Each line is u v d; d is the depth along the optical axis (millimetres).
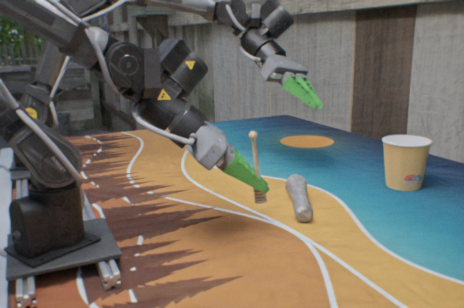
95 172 1048
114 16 4908
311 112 1727
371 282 560
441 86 1173
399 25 1277
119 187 939
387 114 1365
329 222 740
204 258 631
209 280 574
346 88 1521
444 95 1168
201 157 612
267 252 643
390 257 620
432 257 617
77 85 6679
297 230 713
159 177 999
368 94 1429
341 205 811
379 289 544
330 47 1571
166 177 998
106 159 1158
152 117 645
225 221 754
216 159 610
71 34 558
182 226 739
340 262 610
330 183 930
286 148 1223
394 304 514
